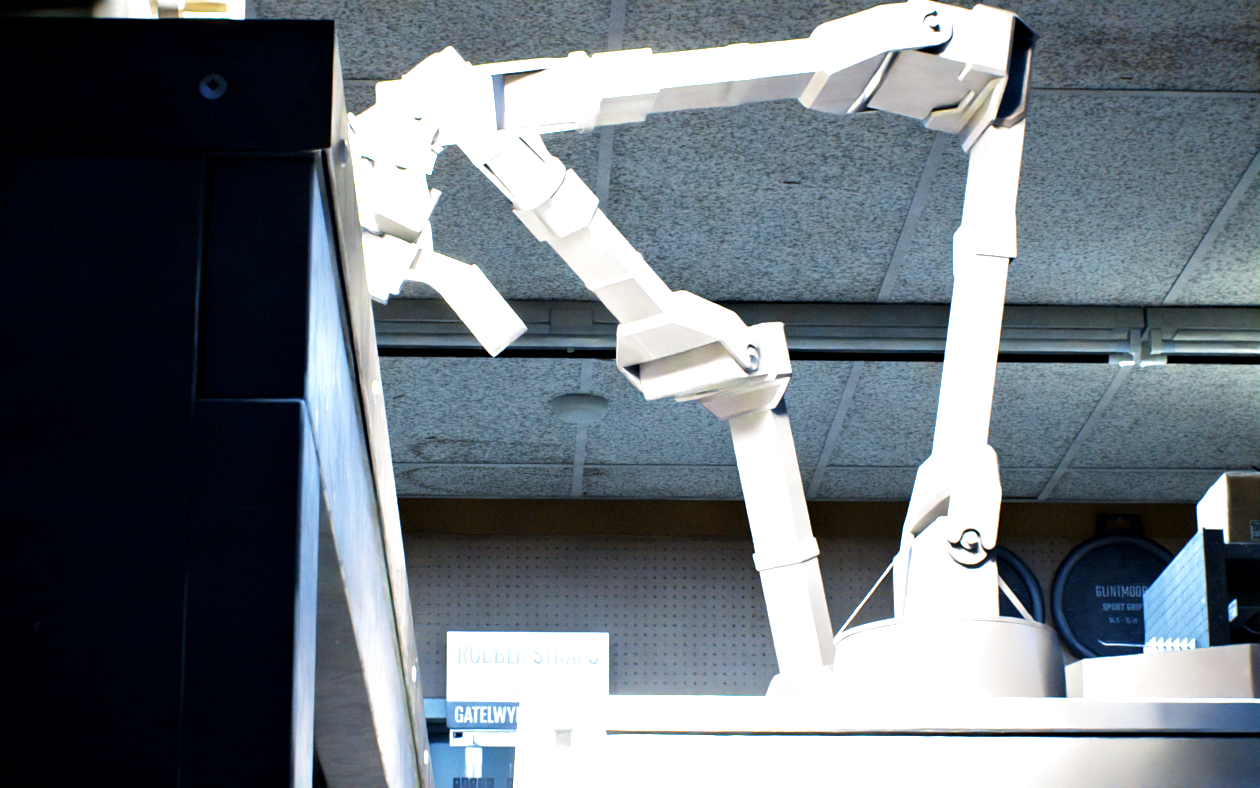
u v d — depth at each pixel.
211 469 1.028
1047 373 6.910
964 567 1.652
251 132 1.060
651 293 2.180
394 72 5.246
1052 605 7.861
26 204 1.053
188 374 1.037
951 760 1.423
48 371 1.035
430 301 6.385
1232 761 1.430
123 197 1.055
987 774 1.422
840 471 7.693
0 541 1.017
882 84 1.788
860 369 6.866
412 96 1.691
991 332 1.723
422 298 6.395
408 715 2.038
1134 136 5.528
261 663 1.009
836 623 7.856
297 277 1.053
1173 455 7.565
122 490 1.024
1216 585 6.207
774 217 5.937
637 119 1.762
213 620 1.012
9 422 1.030
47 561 1.016
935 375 6.922
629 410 7.169
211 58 1.068
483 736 7.656
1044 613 7.855
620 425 7.291
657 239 6.056
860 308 6.419
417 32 5.079
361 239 1.277
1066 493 7.903
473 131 1.702
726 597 7.865
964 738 1.427
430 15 5.013
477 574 7.856
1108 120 5.457
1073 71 5.248
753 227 5.991
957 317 1.746
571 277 6.271
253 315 1.048
